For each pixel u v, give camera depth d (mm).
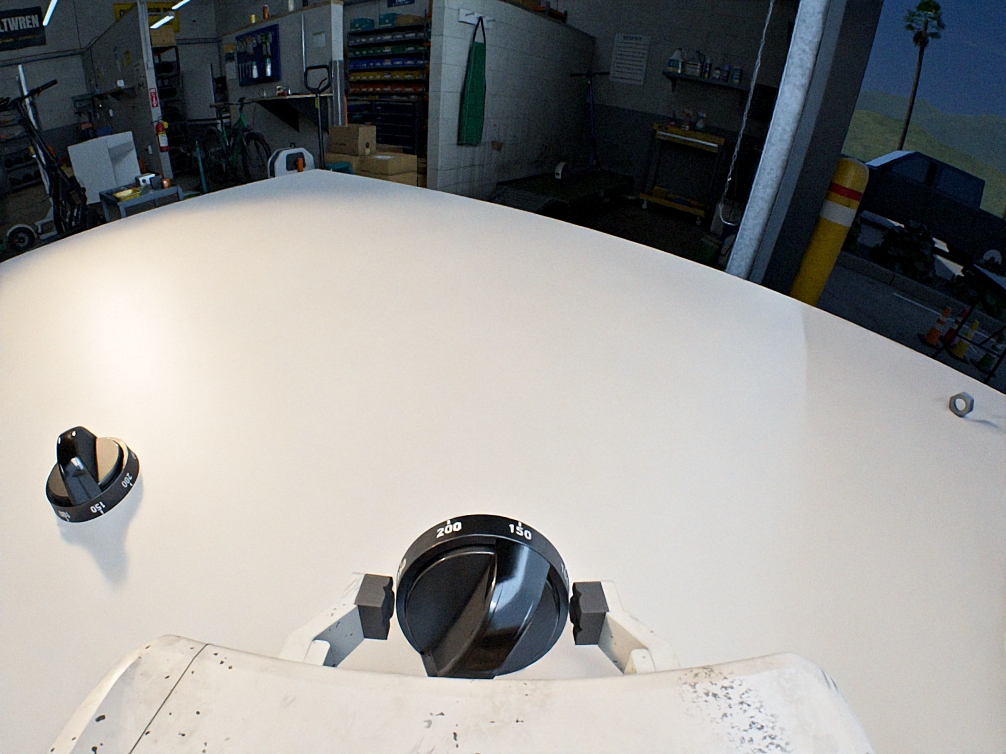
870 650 176
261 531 218
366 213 723
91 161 3306
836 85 1201
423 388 339
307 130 3613
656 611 203
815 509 263
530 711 84
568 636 191
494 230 684
